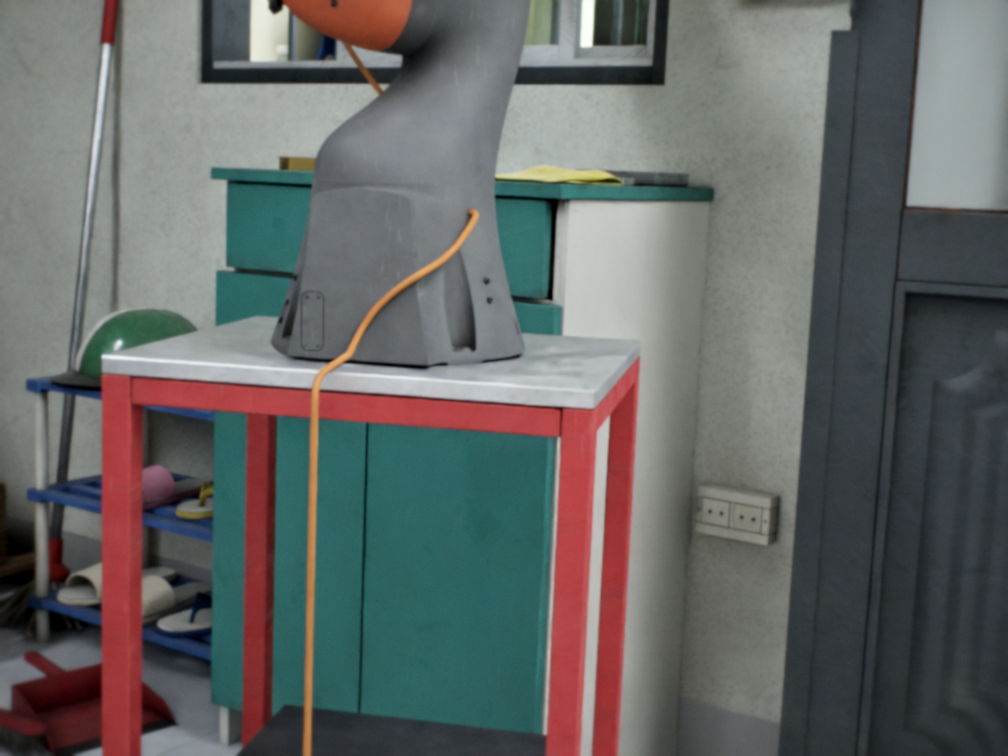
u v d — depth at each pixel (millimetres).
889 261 1737
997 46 1693
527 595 1842
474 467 1870
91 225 2764
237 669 2160
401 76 1331
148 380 1216
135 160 2791
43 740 2151
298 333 1233
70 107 2883
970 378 1740
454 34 1270
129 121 2790
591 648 1957
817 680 1833
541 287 1783
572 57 2235
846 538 1797
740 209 2080
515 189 1783
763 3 2029
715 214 2103
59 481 2779
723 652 2168
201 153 2688
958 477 1761
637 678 2085
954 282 1716
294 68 2550
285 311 1309
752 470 2111
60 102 2899
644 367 1990
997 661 1774
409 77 1308
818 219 1755
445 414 1170
